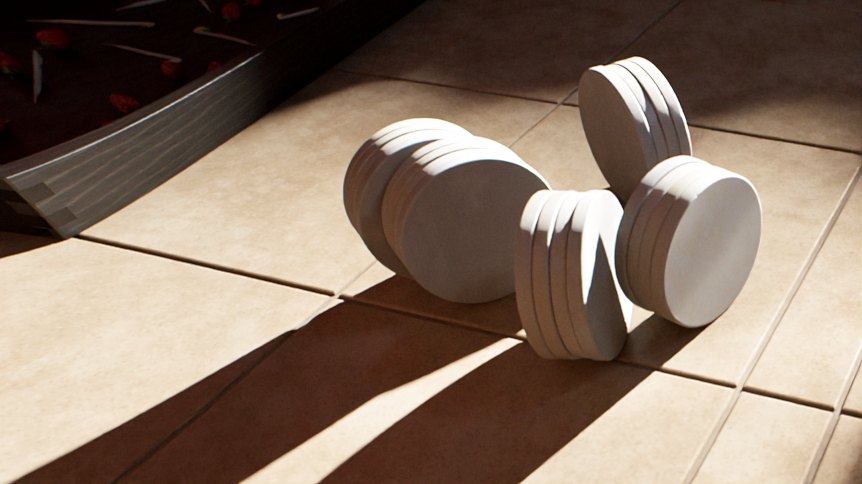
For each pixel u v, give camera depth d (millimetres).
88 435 498
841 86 828
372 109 791
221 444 493
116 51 858
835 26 932
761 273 613
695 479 475
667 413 511
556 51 883
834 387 528
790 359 546
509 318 575
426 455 487
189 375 534
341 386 527
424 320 573
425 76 841
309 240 640
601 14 954
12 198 616
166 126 693
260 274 610
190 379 531
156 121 685
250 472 478
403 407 515
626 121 610
